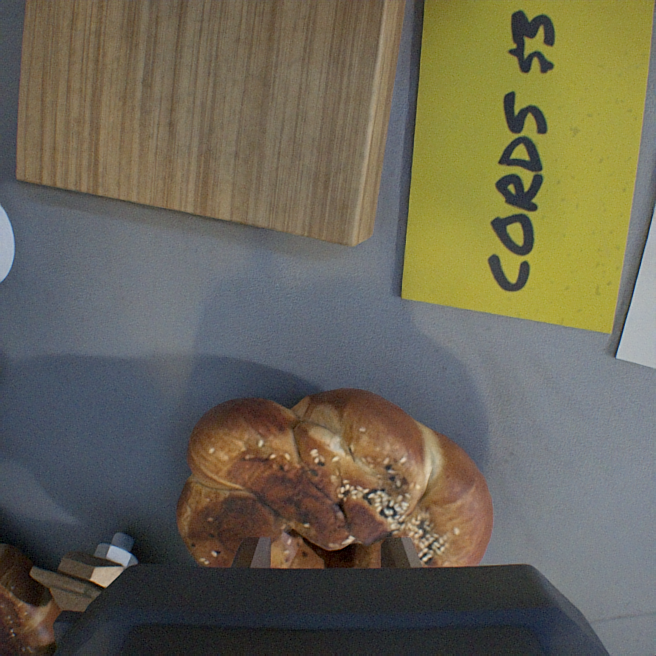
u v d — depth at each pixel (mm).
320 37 222
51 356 322
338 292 266
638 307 230
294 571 164
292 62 227
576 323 239
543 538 267
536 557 270
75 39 251
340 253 261
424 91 234
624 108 214
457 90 230
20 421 341
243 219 249
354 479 242
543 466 259
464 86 229
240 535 268
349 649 135
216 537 272
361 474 241
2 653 352
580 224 229
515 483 264
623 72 211
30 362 328
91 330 309
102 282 300
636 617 263
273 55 229
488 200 237
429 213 245
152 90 246
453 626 143
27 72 262
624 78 211
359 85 223
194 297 287
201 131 245
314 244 264
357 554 260
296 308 273
